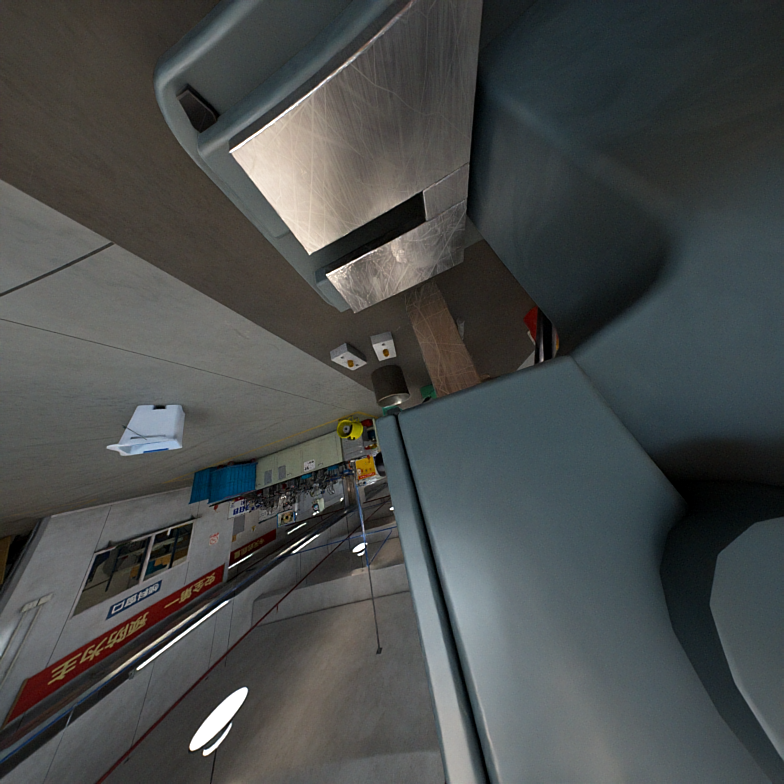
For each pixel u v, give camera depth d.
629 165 0.068
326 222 0.131
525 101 0.091
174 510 5.119
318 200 0.120
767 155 0.058
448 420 0.052
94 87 0.108
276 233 0.138
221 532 5.786
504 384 0.051
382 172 0.117
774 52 0.066
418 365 0.500
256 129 0.096
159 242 0.158
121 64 0.105
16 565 3.639
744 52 0.068
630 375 0.051
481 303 0.334
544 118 0.086
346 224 0.134
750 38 0.069
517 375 0.051
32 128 0.115
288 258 0.172
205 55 0.097
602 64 0.083
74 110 0.112
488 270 0.270
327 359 0.359
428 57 0.092
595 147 0.074
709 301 0.051
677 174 0.063
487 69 0.105
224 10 0.092
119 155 0.124
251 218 0.144
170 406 1.639
